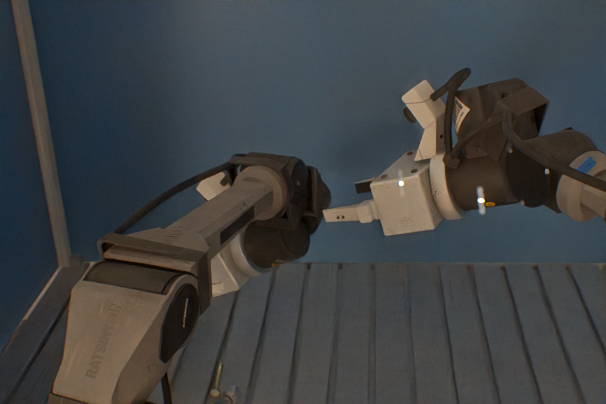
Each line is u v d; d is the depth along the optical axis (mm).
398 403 1141
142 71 1378
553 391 1153
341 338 1286
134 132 1423
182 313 654
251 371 1219
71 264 1516
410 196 764
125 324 626
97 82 1390
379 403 1143
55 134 1434
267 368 1223
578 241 1451
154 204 768
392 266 1482
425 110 763
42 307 1397
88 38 1361
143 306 629
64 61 1379
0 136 1285
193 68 1370
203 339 1296
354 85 1363
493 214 1441
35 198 1416
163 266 669
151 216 1487
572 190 653
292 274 1468
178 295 644
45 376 1224
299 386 1182
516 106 709
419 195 760
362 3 1308
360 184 883
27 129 1384
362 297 1391
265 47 1347
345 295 1399
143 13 1338
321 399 1155
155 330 624
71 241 1518
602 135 1370
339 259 1497
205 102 1392
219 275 951
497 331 1289
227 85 1378
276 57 1353
